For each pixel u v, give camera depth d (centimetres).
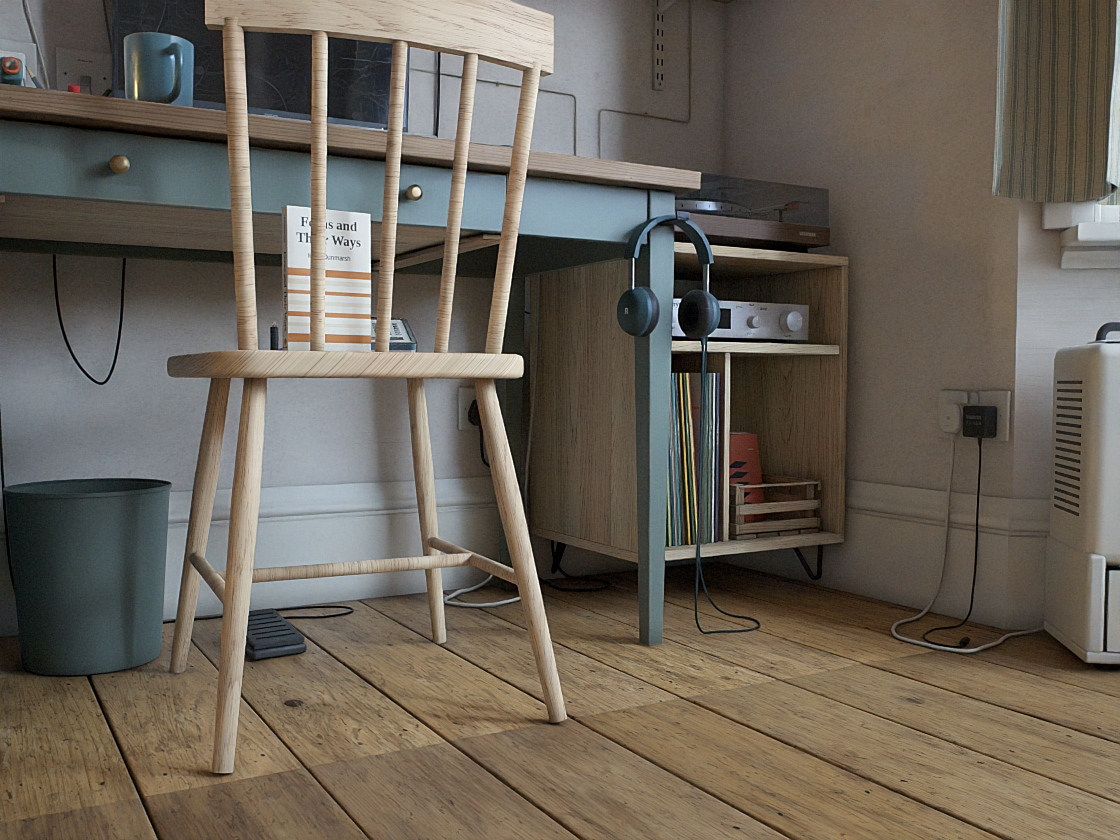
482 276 201.9
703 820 98.9
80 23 172.1
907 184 194.1
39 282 170.7
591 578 216.8
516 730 124.3
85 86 171.9
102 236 156.3
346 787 106.7
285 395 191.9
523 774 110.3
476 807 101.8
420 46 116.1
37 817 98.8
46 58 169.8
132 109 119.4
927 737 122.0
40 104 114.6
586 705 134.0
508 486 129.0
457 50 117.5
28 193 117.6
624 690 140.4
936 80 187.8
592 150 222.6
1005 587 174.7
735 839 94.8
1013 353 175.4
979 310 181.0
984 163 179.5
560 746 118.9
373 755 115.8
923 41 190.2
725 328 193.0
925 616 185.0
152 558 151.5
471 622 179.7
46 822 97.7
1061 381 161.5
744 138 233.8
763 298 221.6
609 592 205.4
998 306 177.7
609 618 183.1
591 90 221.9
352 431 198.6
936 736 122.6
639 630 166.1
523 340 205.2
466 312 209.5
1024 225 173.8
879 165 199.9
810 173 216.1
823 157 212.7
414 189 138.7
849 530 205.3
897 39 195.4
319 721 127.2
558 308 203.0
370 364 119.5
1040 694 138.8
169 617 180.8
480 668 152.3
